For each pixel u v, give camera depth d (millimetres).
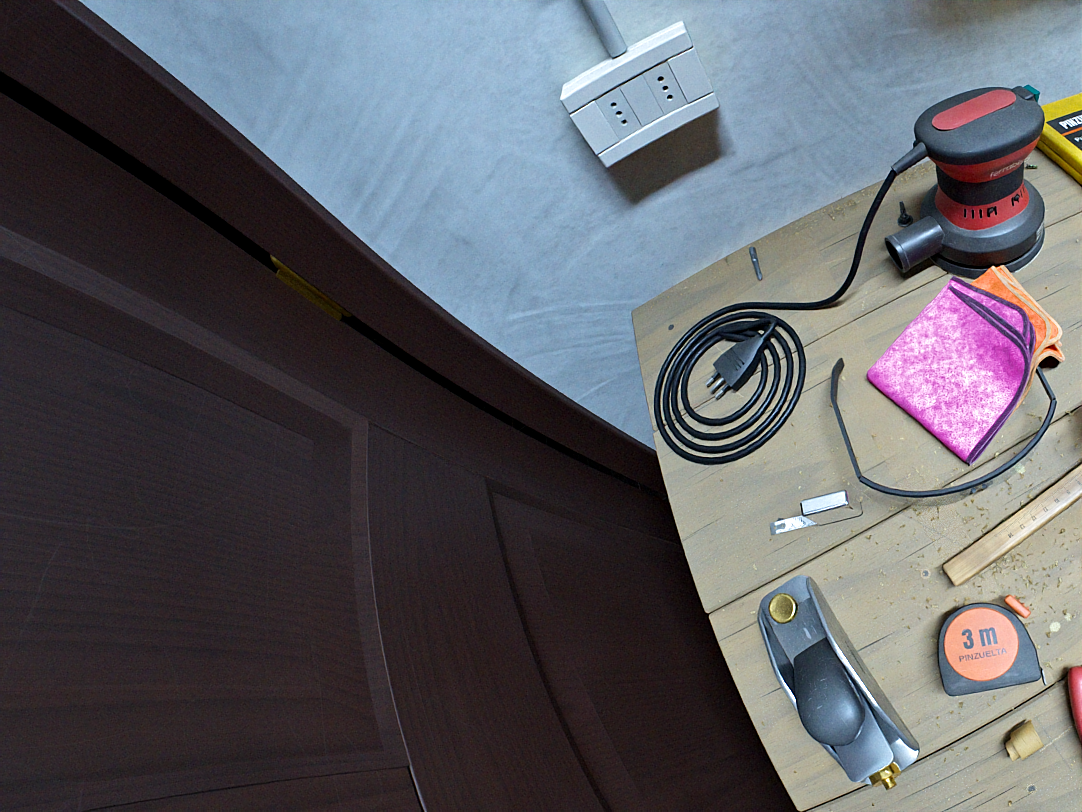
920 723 293
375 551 196
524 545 392
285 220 155
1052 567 337
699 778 382
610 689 371
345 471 201
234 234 927
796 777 274
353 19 125
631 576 558
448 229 291
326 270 206
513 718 236
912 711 297
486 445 413
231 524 90
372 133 186
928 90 498
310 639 112
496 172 293
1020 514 332
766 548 352
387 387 283
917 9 411
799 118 447
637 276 478
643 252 460
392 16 145
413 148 221
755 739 531
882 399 405
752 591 342
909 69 464
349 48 134
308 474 160
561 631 363
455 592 260
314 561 140
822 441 391
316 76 127
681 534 358
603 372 546
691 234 481
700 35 325
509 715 234
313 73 124
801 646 312
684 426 395
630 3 269
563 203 360
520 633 307
